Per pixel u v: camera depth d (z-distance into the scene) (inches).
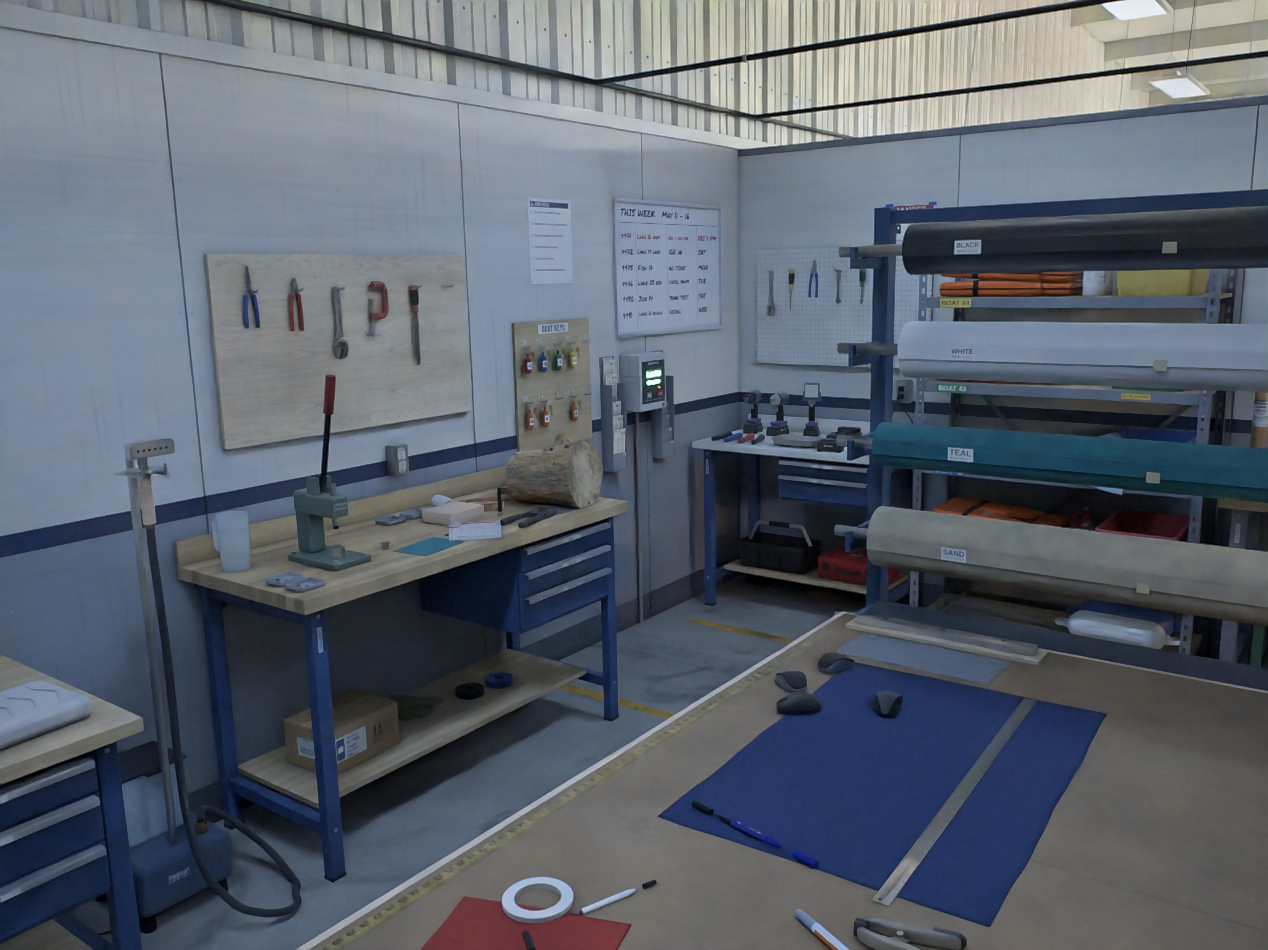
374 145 145.65
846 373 216.78
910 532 116.20
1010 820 72.47
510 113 166.69
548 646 187.10
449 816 135.51
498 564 144.12
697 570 225.92
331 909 115.93
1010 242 104.89
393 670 157.68
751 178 222.53
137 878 110.33
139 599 124.06
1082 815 73.02
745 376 231.44
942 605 198.31
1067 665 100.60
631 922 62.01
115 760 92.22
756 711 91.55
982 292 178.90
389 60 146.27
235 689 135.82
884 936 58.83
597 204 186.57
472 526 141.95
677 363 212.10
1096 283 170.10
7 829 84.79
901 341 113.33
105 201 116.47
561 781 144.29
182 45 121.47
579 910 62.85
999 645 103.60
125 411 120.55
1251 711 89.39
